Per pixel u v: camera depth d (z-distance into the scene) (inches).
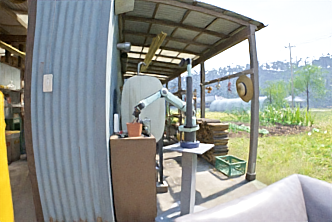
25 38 127.18
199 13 92.32
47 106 44.00
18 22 109.50
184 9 90.13
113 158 54.43
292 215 20.10
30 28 40.98
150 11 95.72
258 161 127.73
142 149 56.28
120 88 170.08
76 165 46.75
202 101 158.92
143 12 97.29
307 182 24.91
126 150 55.21
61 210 46.07
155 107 80.02
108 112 57.08
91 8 45.08
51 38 42.51
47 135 44.17
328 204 20.49
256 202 21.02
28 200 63.35
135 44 146.24
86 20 45.08
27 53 41.28
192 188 59.79
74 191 46.68
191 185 58.87
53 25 42.94
